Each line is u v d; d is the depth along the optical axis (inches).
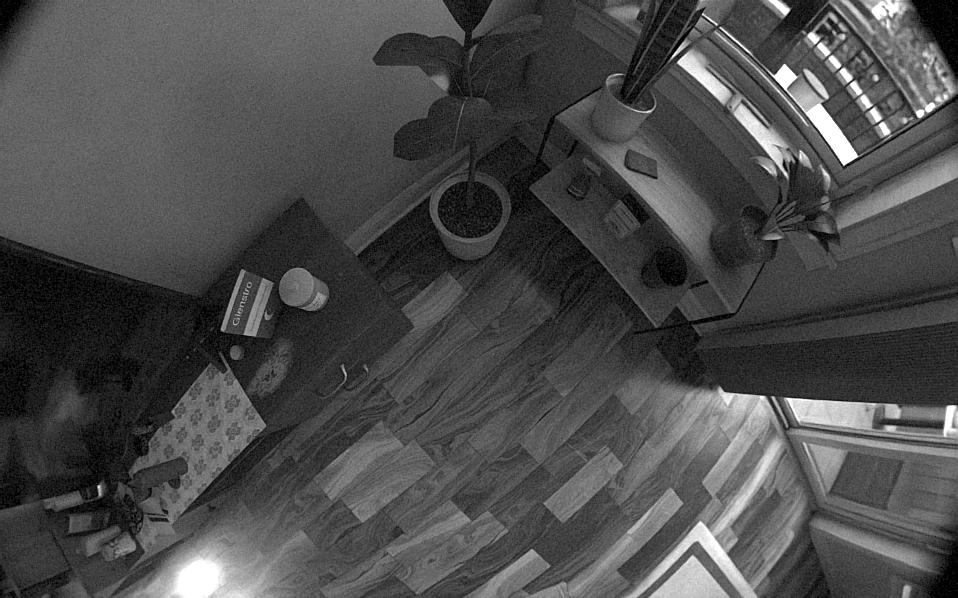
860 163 14.51
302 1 14.30
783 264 26.92
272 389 26.27
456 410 48.23
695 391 48.41
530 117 22.18
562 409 48.21
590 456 47.03
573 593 42.99
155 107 12.59
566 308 50.57
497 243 52.13
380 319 27.86
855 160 14.98
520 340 49.81
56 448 12.96
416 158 24.72
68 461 14.95
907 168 9.40
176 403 25.84
